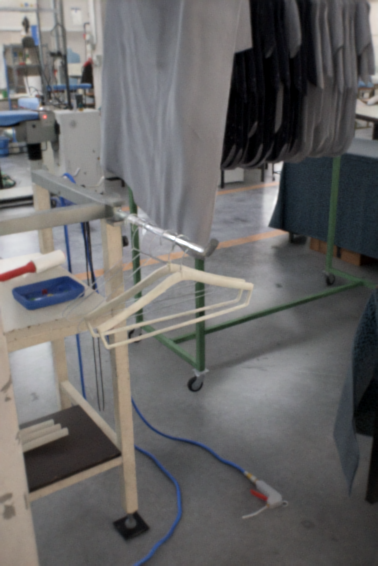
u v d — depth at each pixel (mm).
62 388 2167
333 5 2898
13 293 1614
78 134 5975
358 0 2986
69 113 5855
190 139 2239
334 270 3731
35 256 1977
